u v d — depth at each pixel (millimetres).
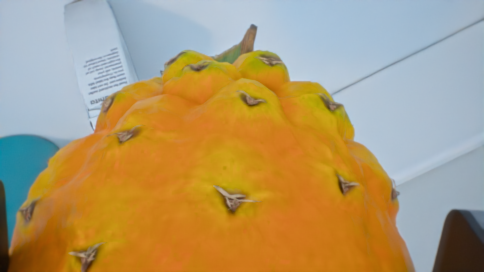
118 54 233
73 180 97
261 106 101
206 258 83
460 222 94
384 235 100
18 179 287
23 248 98
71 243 87
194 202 86
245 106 99
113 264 82
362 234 94
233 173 88
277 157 95
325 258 87
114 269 82
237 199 87
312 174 95
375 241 98
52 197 97
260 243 85
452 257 96
